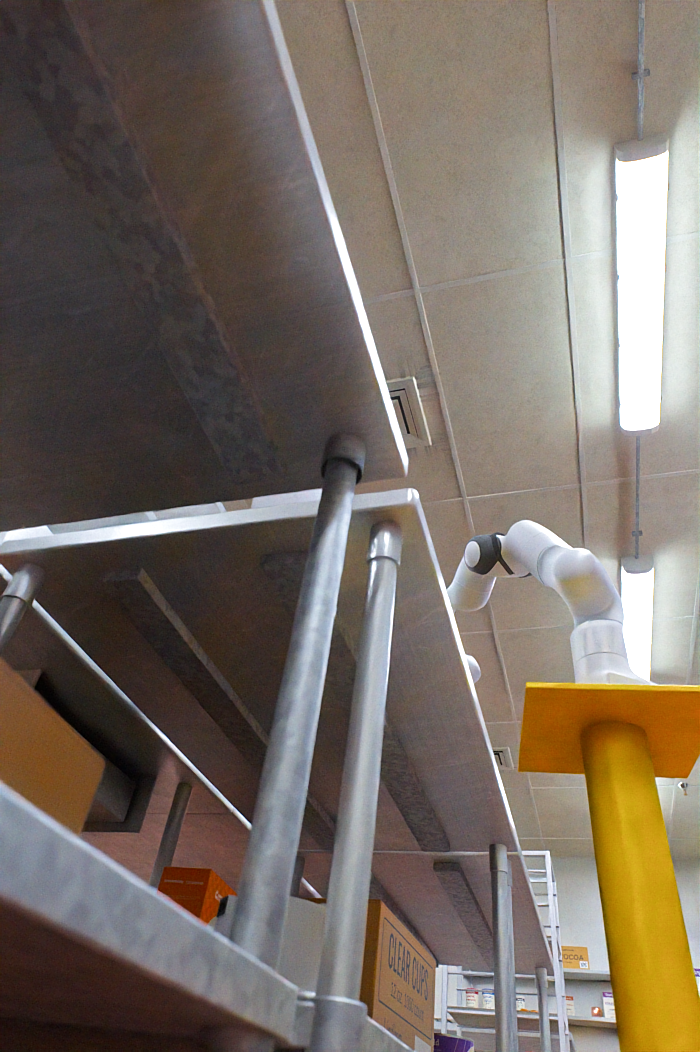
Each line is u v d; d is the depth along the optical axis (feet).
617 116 7.476
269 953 1.622
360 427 2.928
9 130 2.198
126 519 5.711
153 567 3.795
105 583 3.819
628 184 7.660
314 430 2.966
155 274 2.434
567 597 4.815
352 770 2.464
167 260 2.391
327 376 2.758
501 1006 5.369
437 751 5.030
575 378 9.906
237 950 1.402
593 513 11.806
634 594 12.686
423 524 3.378
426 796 5.595
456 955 9.408
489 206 8.314
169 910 1.191
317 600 2.346
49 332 2.743
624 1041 3.094
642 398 9.624
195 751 5.477
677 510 11.547
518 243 8.601
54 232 2.434
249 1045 1.478
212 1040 1.484
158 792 6.183
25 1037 2.482
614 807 3.725
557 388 10.075
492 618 14.221
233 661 4.420
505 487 11.590
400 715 4.699
